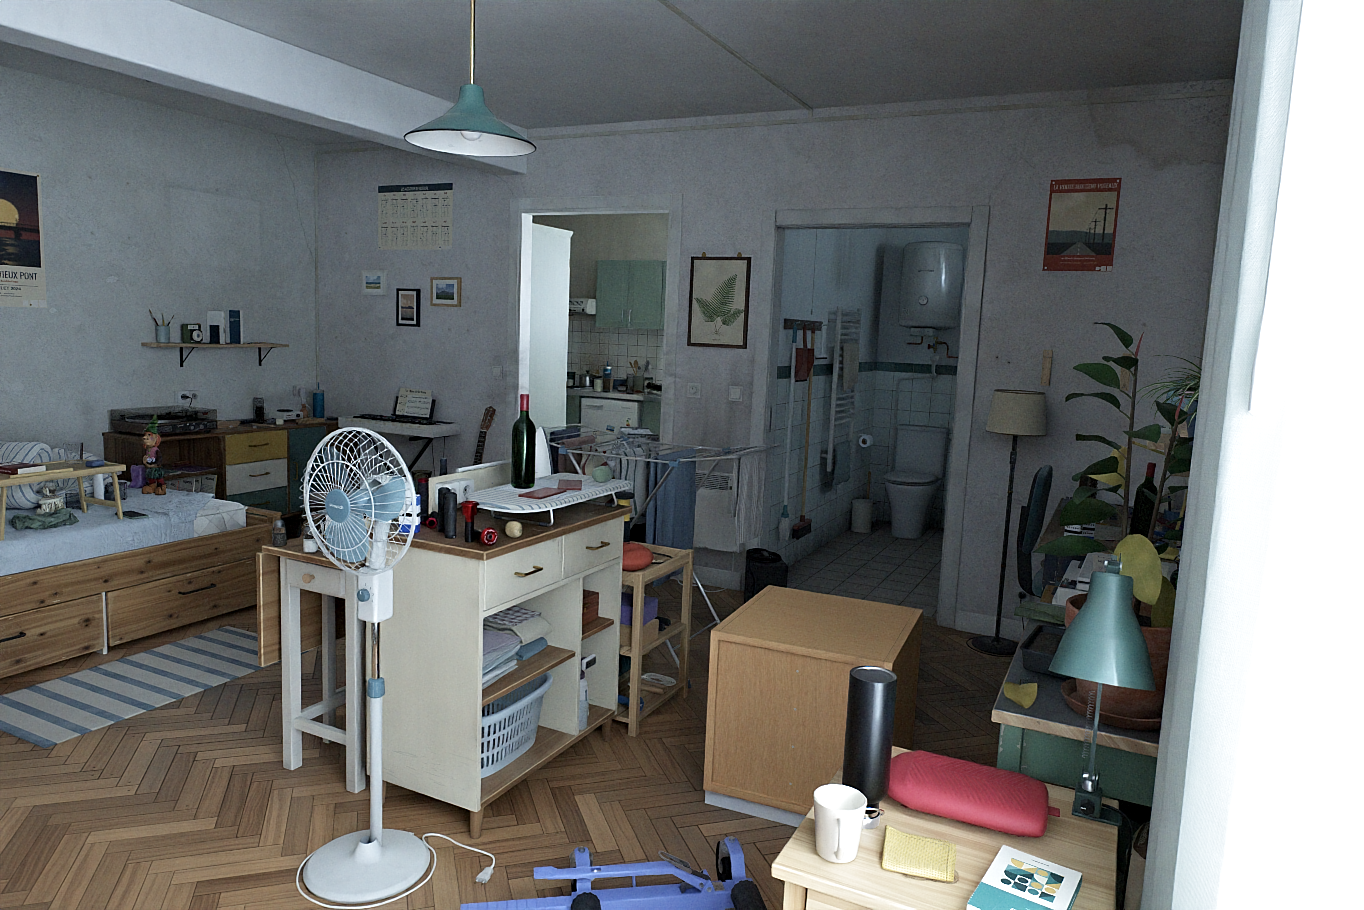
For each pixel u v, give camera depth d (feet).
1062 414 14.152
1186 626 3.601
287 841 8.280
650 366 26.539
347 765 9.163
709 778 9.144
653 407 24.560
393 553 8.475
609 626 10.323
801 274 17.784
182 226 17.991
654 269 25.057
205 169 18.311
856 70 13.129
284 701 9.498
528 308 18.810
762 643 8.762
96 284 16.620
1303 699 3.304
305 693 11.516
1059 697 5.644
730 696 9.003
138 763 9.574
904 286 21.857
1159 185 13.262
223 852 8.070
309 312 20.944
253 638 13.332
